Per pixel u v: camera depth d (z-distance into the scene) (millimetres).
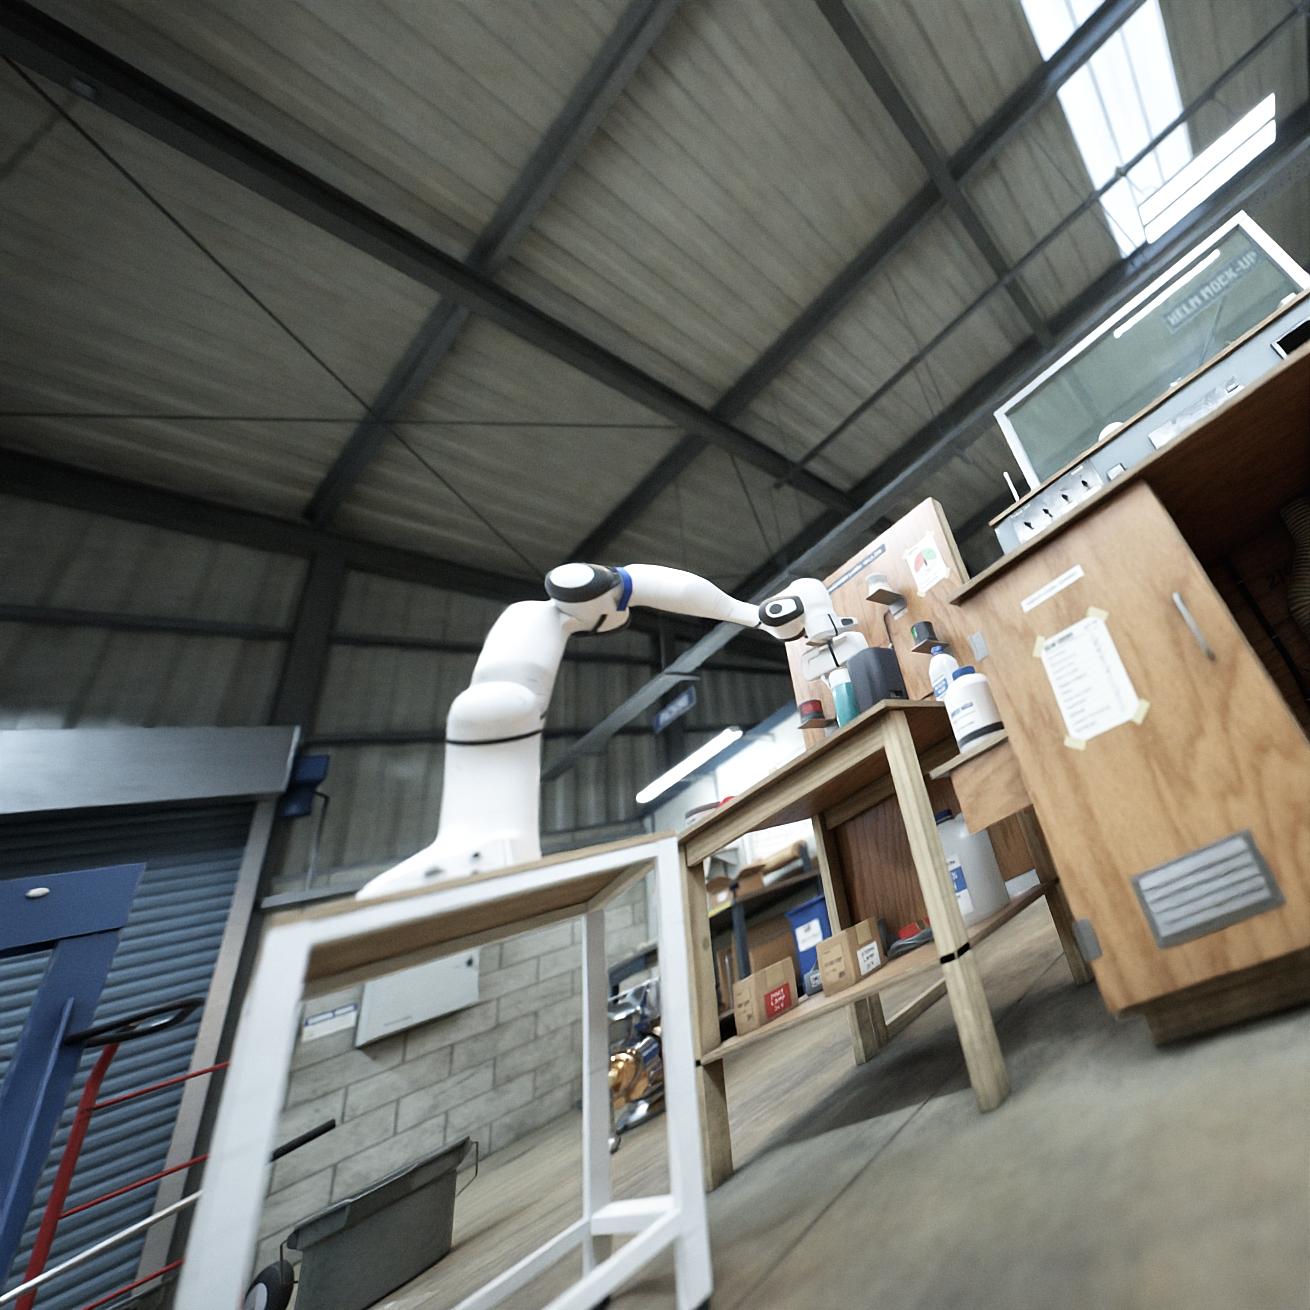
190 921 3044
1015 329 5373
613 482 5199
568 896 921
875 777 1573
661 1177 1266
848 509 5977
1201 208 4883
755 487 5805
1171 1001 715
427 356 3734
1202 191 3755
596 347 4043
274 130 2861
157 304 3210
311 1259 1369
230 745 3332
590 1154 842
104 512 3610
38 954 2669
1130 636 837
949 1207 621
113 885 1375
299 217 3126
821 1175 866
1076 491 1374
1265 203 2629
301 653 3953
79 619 3343
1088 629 874
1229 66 4163
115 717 3284
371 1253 1399
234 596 3925
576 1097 3956
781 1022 1047
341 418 4014
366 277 3434
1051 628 908
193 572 3823
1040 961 1575
